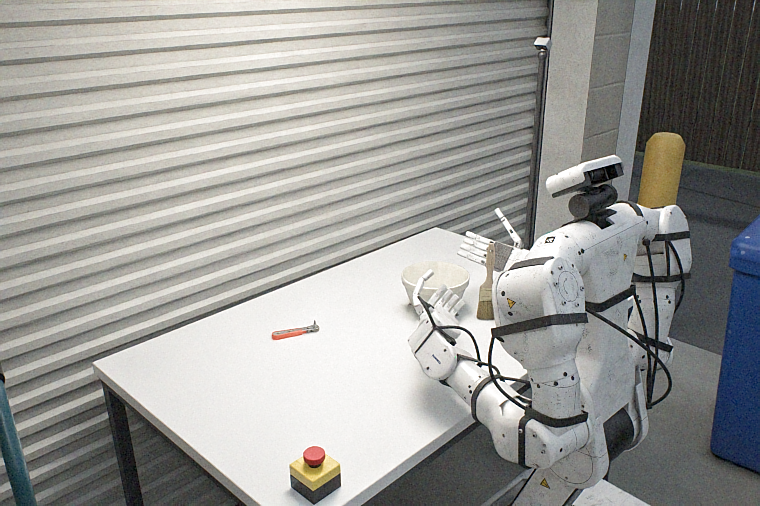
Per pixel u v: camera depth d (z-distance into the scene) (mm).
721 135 5956
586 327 1354
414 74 2301
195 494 2120
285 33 1874
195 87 1740
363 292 2014
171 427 1417
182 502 2091
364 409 1469
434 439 1374
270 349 1710
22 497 930
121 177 1652
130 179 1683
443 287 1676
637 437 1533
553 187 1323
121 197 1666
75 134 1558
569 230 1266
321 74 2018
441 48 2358
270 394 1526
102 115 1577
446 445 1435
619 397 1432
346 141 2165
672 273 1433
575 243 1236
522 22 2661
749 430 2314
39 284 1580
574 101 2741
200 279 1906
